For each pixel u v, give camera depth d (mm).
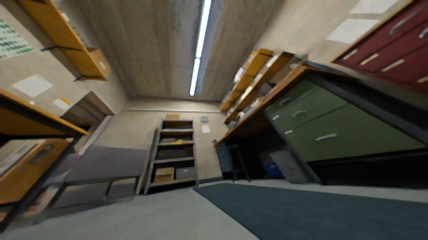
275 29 1906
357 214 299
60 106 1439
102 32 1902
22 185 2578
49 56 1294
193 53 2494
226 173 2206
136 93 3371
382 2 877
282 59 1566
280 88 934
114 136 2228
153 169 2058
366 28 947
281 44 1772
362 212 306
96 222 587
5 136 950
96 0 1610
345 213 313
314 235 242
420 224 230
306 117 764
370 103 515
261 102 1232
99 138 2135
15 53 1030
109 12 1696
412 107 701
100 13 1734
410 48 530
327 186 637
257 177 1725
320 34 1269
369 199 380
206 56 2597
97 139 2155
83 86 1762
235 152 2060
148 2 1654
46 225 673
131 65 2496
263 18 2071
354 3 1025
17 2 1019
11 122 820
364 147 519
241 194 725
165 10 1800
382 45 605
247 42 2430
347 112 577
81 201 1474
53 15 1122
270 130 1811
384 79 595
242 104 2525
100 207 1044
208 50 2477
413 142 411
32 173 2744
